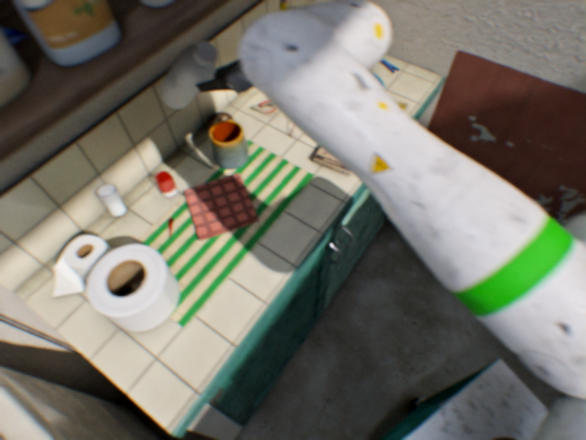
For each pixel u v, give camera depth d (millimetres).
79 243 861
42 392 920
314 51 425
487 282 375
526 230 366
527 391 870
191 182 1046
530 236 364
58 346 1122
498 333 400
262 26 437
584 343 349
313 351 1665
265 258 923
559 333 355
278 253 929
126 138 938
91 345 821
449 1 1095
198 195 1008
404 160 402
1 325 922
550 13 981
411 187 399
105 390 1460
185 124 1086
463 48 1164
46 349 1087
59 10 437
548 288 355
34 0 419
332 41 439
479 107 1267
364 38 506
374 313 1749
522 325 370
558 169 1262
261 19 443
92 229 971
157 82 933
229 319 846
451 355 1650
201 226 955
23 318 965
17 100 456
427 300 1779
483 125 1305
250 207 984
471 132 1351
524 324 369
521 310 366
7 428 725
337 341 1686
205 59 734
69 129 817
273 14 444
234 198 1004
